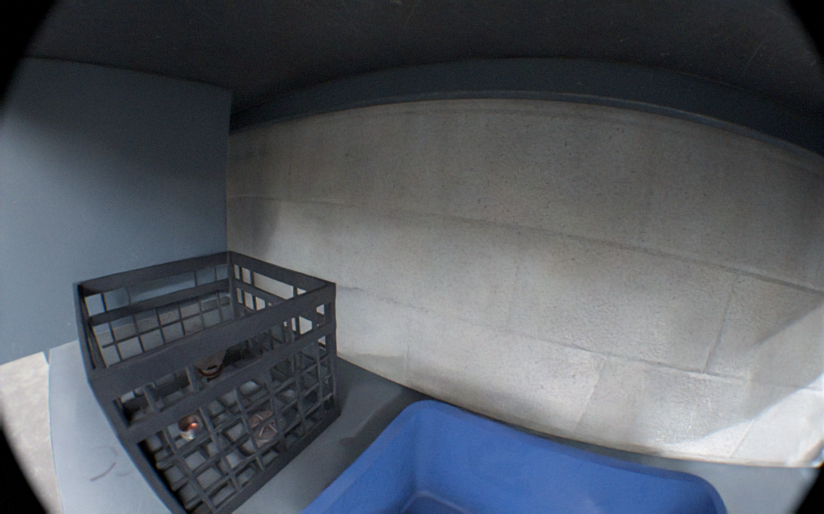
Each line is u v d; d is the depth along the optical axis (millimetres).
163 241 425
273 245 759
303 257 703
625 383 402
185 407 195
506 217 457
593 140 368
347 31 298
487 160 452
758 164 238
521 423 510
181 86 375
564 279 430
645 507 186
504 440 270
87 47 165
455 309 531
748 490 202
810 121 136
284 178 689
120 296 351
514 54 324
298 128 636
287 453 339
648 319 372
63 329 245
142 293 394
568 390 454
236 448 335
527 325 473
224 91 464
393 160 532
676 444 358
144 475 143
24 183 161
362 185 576
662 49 205
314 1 226
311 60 382
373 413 489
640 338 382
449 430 303
